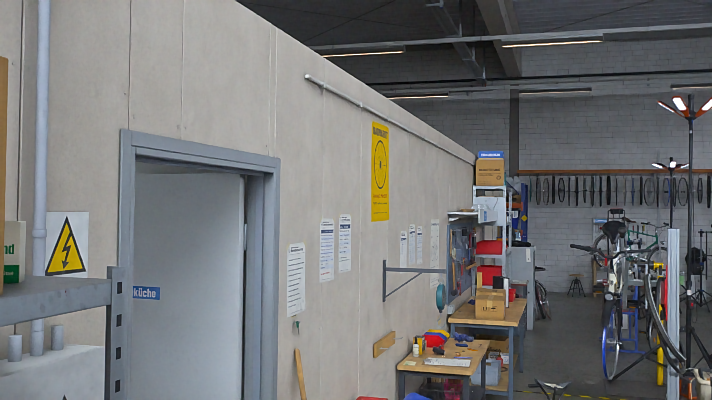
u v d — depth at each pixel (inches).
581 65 637.78
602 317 202.69
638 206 620.91
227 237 104.62
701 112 290.21
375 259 162.57
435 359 187.92
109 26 67.00
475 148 663.47
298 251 115.03
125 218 69.05
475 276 349.46
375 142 161.83
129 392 69.84
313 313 122.33
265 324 104.48
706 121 606.88
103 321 66.36
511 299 309.49
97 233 65.44
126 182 69.18
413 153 203.33
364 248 153.50
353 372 145.99
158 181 108.73
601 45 633.27
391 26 610.05
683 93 612.71
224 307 104.49
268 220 104.76
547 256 642.16
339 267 136.08
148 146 72.82
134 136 70.43
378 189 164.63
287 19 597.27
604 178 629.68
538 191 629.44
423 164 217.96
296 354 113.15
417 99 680.73
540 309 473.01
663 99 617.23
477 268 334.87
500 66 658.65
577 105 637.90
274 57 105.25
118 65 68.39
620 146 626.45
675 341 204.05
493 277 300.66
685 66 612.77
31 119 57.24
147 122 73.21
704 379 218.49
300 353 116.36
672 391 204.01
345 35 646.69
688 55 612.29
